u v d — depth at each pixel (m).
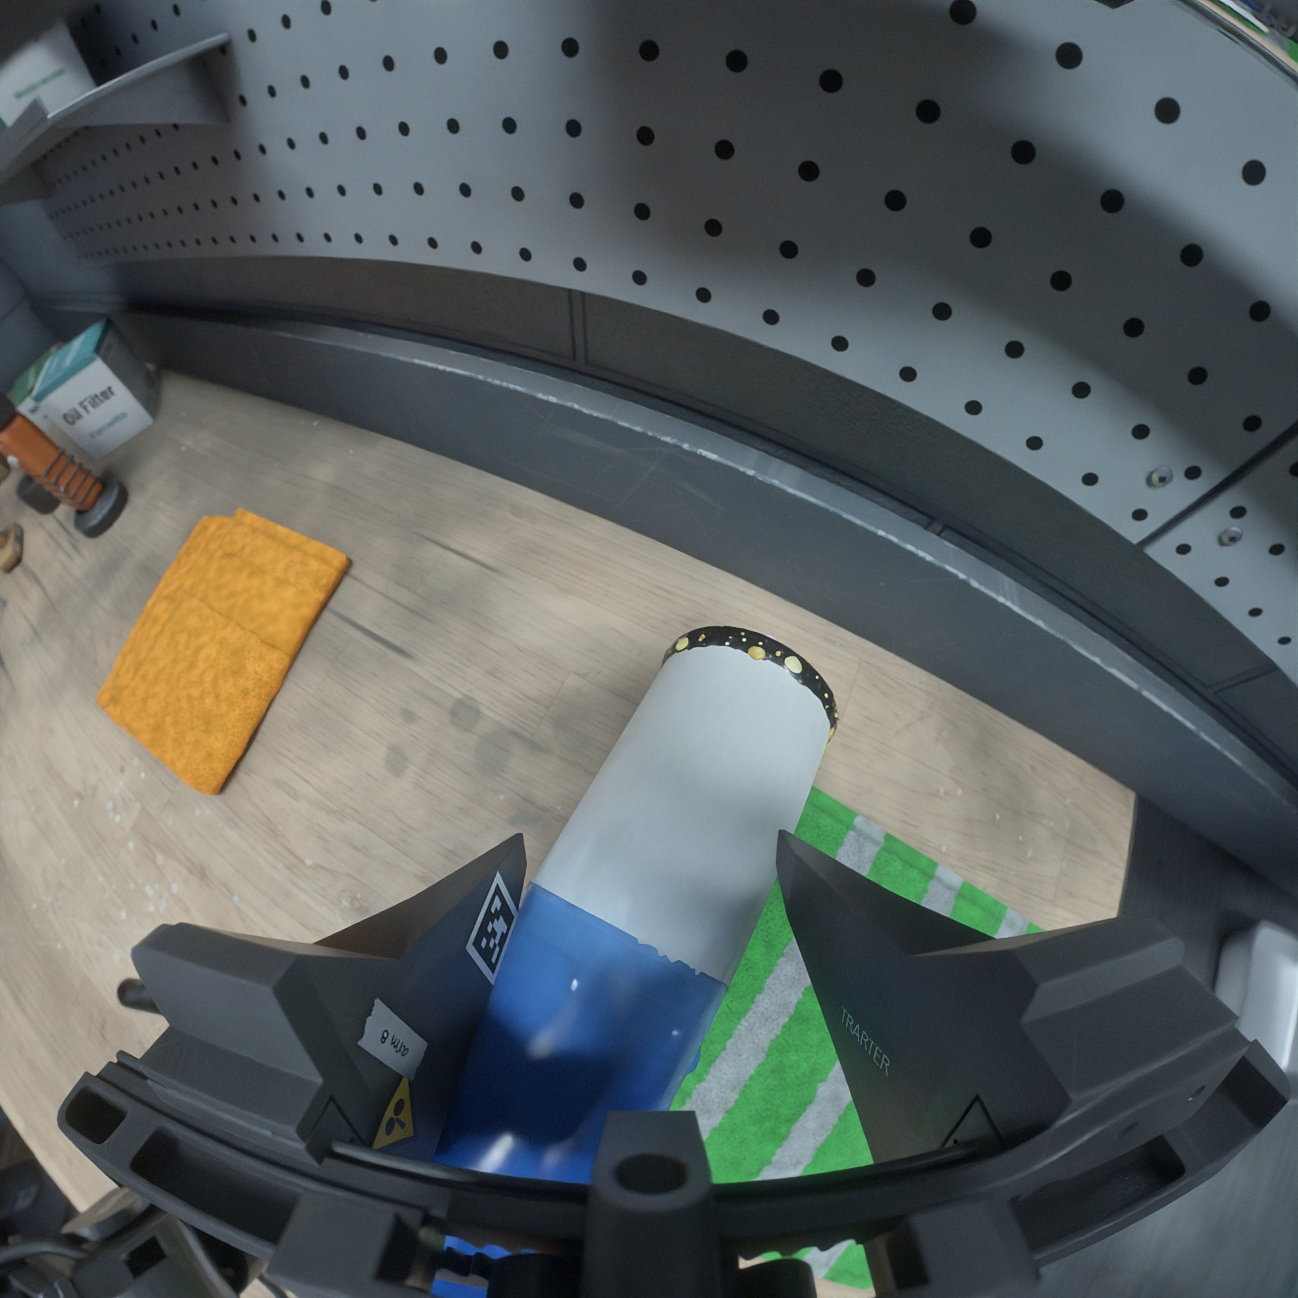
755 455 0.224
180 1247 0.074
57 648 0.277
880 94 0.068
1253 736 0.167
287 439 0.348
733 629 0.141
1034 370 0.108
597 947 0.093
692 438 0.227
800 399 0.191
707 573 0.303
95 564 0.306
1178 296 0.065
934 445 0.175
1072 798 0.252
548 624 0.288
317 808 0.246
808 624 0.292
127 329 0.353
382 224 0.161
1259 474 0.079
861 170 0.088
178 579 0.285
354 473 0.332
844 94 0.072
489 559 0.304
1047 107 0.051
